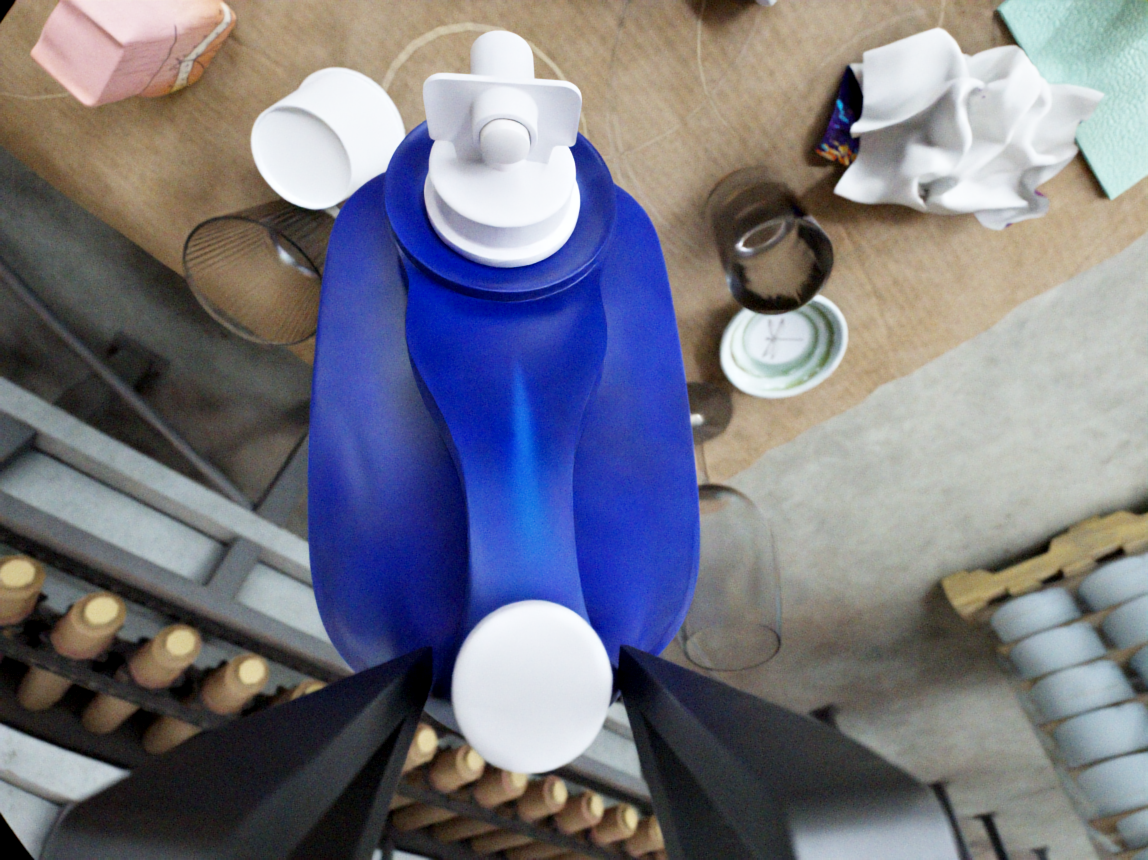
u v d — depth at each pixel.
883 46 0.330
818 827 0.062
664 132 0.364
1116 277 1.360
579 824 1.078
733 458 0.542
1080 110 0.322
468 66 0.343
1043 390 1.578
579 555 0.179
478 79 0.152
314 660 0.926
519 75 0.159
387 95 0.354
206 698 0.790
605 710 0.107
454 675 0.105
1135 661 1.692
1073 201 0.382
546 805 1.026
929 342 0.456
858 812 0.063
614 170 0.380
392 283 0.222
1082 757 1.625
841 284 0.427
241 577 1.161
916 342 0.456
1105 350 1.490
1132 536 1.783
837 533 1.986
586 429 0.214
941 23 0.322
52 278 1.445
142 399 1.220
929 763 3.266
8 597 0.641
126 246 1.385
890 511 1.908
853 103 0.342
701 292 0.434
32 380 1.662
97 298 1.480
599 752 1.693
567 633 0.110
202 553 1.188
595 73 0.344
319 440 0.205
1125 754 1.535
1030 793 3.554
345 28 0.332
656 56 0.337
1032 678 1.796
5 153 1.244
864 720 2.921
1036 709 2.805
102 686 0.717
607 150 0.372
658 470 0.215
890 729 2.984
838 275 0.422
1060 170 0.370
